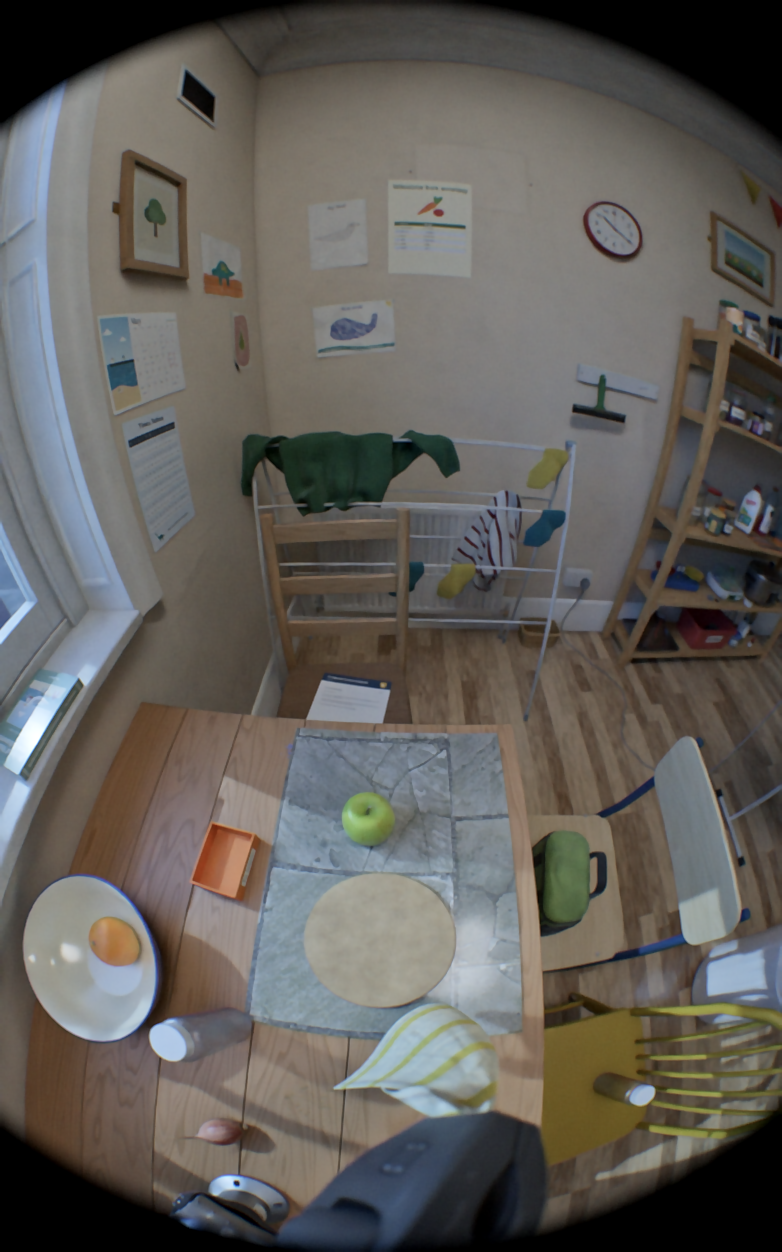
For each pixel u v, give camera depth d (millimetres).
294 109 422
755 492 1184
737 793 1095
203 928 382
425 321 1088
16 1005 161
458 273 947
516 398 1253
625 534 1580
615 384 1130
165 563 788
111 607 662
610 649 1844
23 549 478
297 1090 208
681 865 462
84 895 347
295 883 448
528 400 1251
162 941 353
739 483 1282
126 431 575
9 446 385
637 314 921
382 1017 301
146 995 270
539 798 1259
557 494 1499
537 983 319
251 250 857
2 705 427
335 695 1107
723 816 1037
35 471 436
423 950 368
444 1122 67
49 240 197
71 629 618
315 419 1362
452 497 1556
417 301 1037
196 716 675
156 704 693
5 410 351
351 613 1969
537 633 1810
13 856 281
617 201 597
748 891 752
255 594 1384
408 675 1757
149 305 516
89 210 231
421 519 1538
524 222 765
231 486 1108
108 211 270
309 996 321
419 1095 93
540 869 595
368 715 1052
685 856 460
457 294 1005
